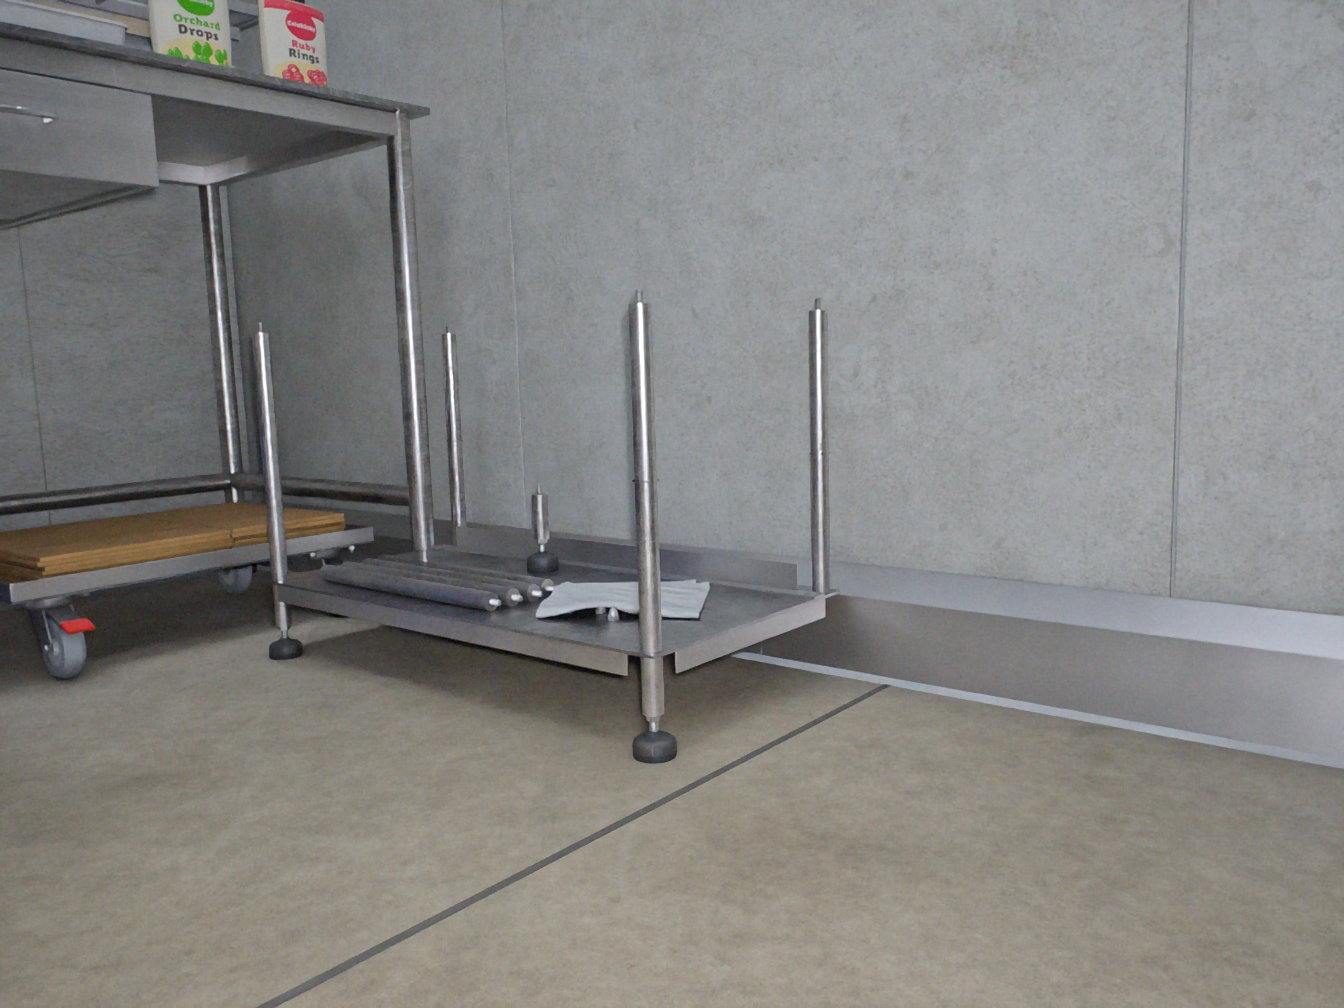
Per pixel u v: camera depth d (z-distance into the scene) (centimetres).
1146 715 124.7
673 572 160.7
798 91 149.4
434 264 203.0
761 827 102.1
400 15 200.6
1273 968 76.4
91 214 223.2
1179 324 122.3
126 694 151.5
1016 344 134.2
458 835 102.3
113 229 226.8
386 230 210.9
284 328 237.9
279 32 187.0
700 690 145.3
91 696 151.1
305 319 232.3
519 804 109.2
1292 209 113.7
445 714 138.5
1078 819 101.7
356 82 211.3
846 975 77.2
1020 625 133.1
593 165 174.9
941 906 86.4
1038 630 131.7
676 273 166.8
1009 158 132.0
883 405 146.9
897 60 139.6
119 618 200.1
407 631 183.3
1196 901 86.0
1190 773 111.9
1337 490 114.2
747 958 79.8
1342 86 109.6
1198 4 116.9
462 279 198.5
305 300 231.5
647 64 165.4
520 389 192.6
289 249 233.0
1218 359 119.9
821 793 109.6
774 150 153.0
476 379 199.4
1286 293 115.0
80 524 192.2
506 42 184.0
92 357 225.1
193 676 159.7
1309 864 91.5
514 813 107.0
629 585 152.9
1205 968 76.7
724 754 121.3
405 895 90.9
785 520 159.4
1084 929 82.3
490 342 195.7
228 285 247.1
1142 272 123.8
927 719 131.0
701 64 159.1
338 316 224.5
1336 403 113.3
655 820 104.4
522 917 86.7
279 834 103.8
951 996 74.3
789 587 147.7
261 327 162.8
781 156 152.3
